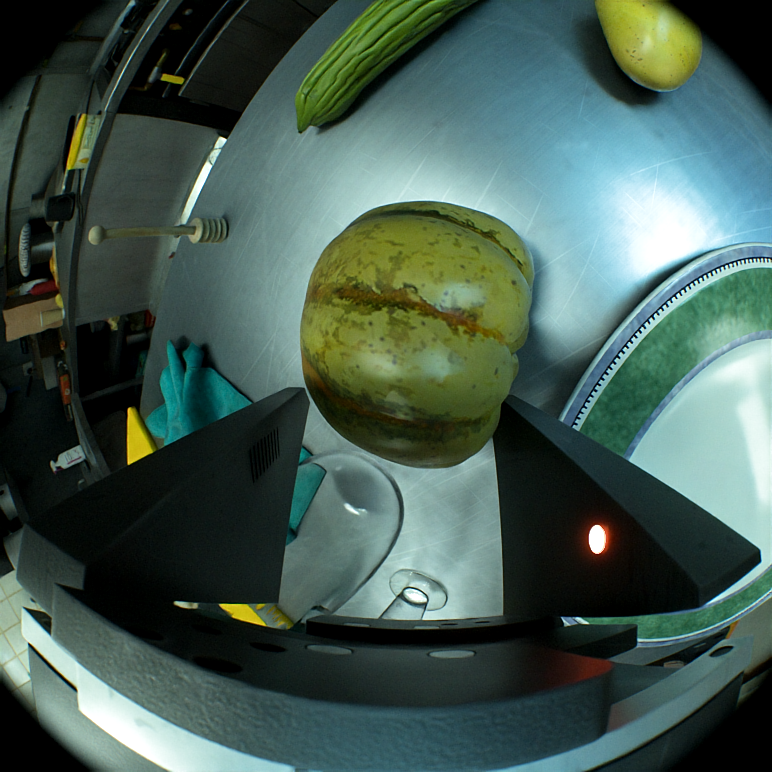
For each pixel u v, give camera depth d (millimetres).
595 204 106
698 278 79
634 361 105
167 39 261
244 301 221
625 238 105
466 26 91
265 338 221
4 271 696
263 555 73
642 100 70
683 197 81
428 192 141
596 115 87
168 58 316
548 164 110
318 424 220
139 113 417
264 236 195
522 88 98
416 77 117
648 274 104
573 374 135
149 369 344
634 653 147
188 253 241
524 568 69
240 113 608
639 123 77
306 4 342
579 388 119
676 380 99
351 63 102
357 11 106
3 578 571
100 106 351
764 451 77
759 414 78
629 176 93
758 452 80
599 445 61
